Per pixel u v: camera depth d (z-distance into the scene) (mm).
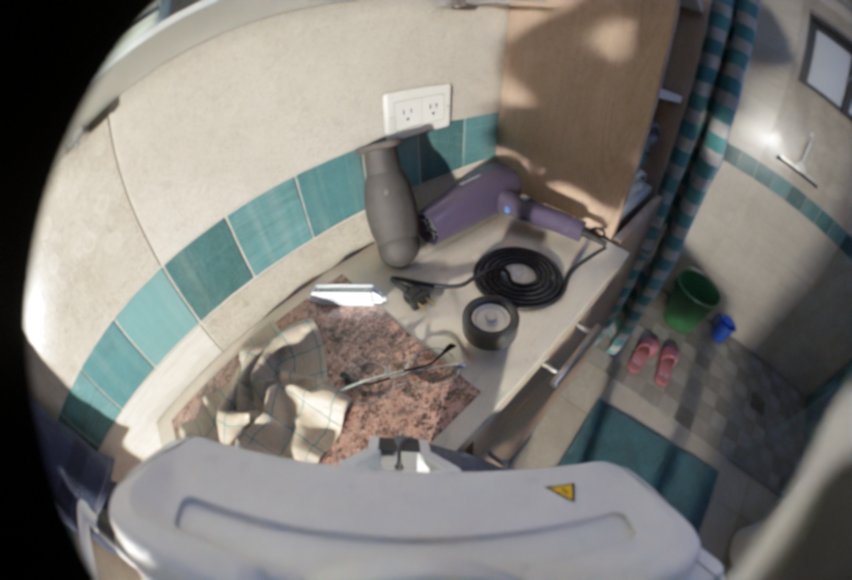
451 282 403
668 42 233
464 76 370
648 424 1186
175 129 109
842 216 702
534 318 376
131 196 96
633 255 750
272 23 116
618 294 935
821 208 784
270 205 269
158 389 203
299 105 221
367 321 349
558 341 369
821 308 1016
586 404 1231
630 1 212
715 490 988
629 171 414
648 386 1306
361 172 354
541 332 363
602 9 244
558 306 392
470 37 317
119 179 71
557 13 283
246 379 253
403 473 100
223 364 283
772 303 1255
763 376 1391
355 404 283
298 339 304
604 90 346
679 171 645
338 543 59
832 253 838
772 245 1100
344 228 387
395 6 203
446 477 102
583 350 438
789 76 519
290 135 237
